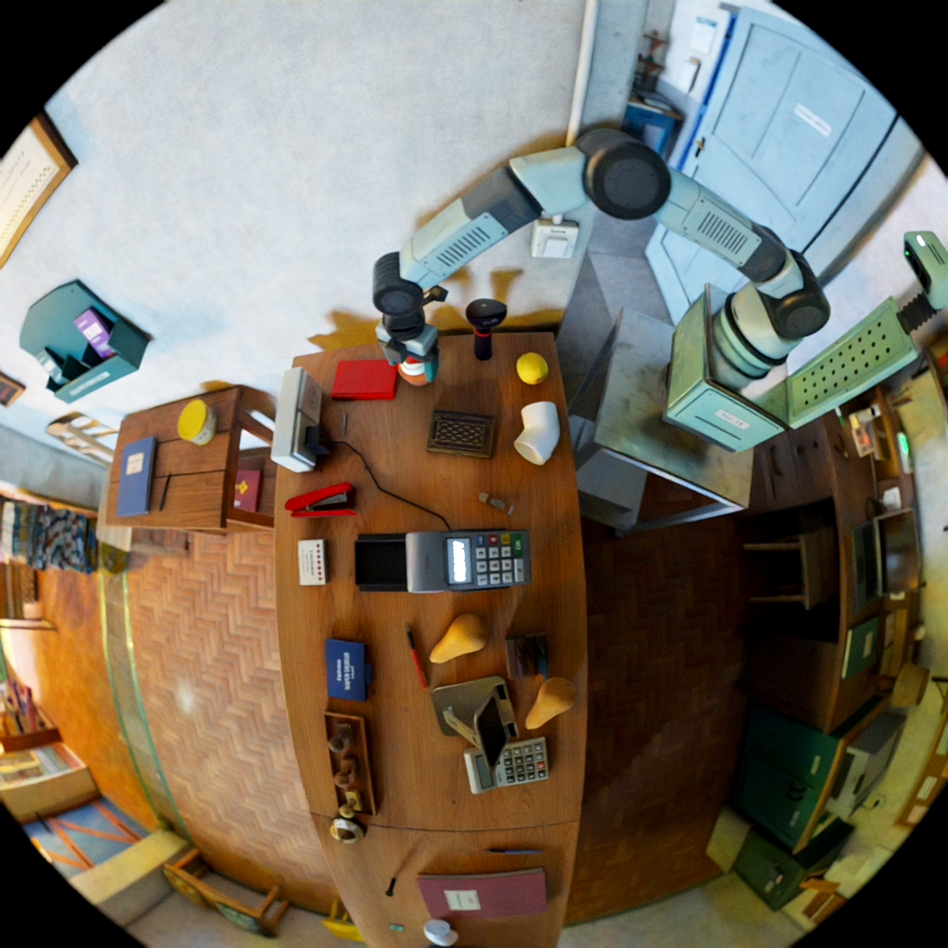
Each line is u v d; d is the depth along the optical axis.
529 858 0.454
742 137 0.637
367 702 0.563
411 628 0.595
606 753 1.271
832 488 0.791
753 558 1.448
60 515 1.010
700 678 1.328
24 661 1.247
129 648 1.413
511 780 0.502
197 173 0.266
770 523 1.482
